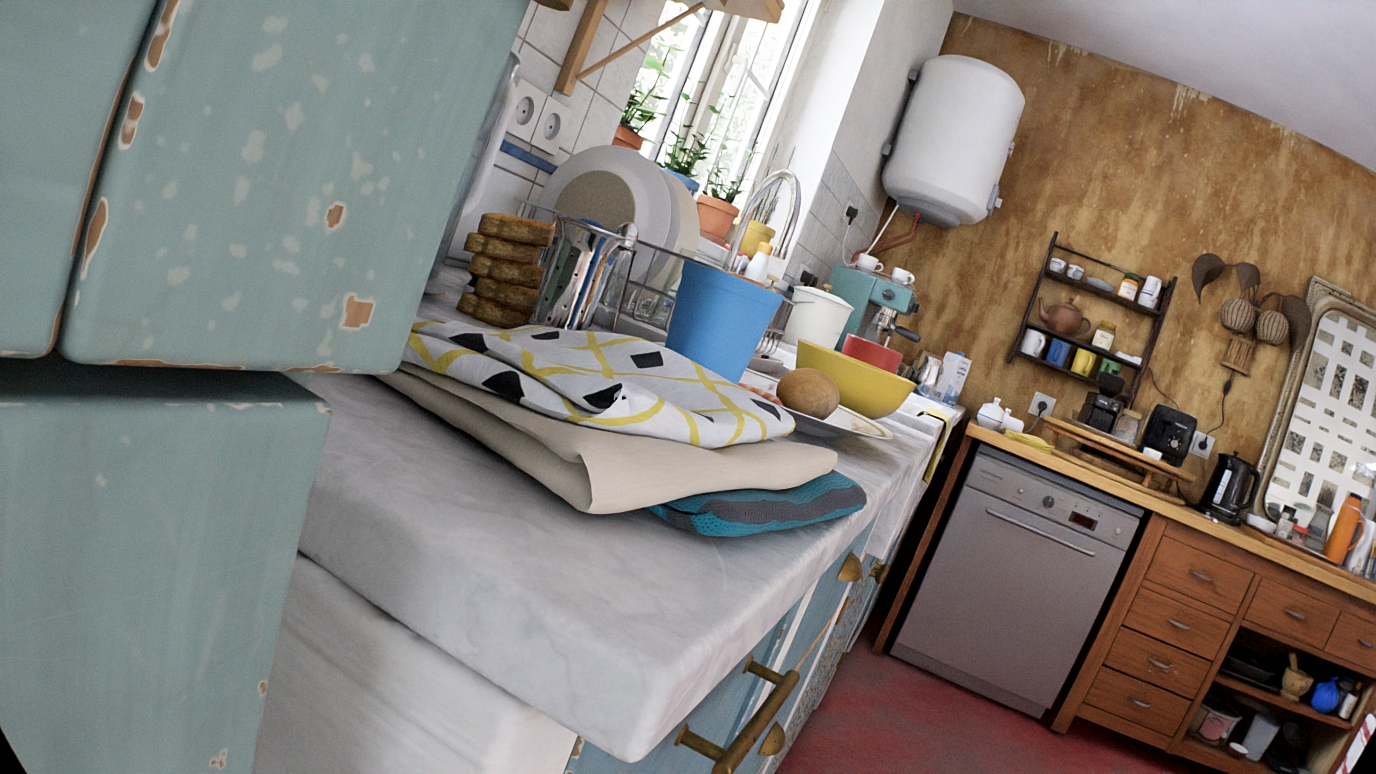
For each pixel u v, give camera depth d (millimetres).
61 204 68
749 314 542
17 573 73
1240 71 2577
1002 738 2341
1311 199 2739
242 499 105
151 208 78
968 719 2417
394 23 100
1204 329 2905
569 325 598
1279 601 2245
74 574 81
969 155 2784
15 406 70
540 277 662
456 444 306
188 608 101
